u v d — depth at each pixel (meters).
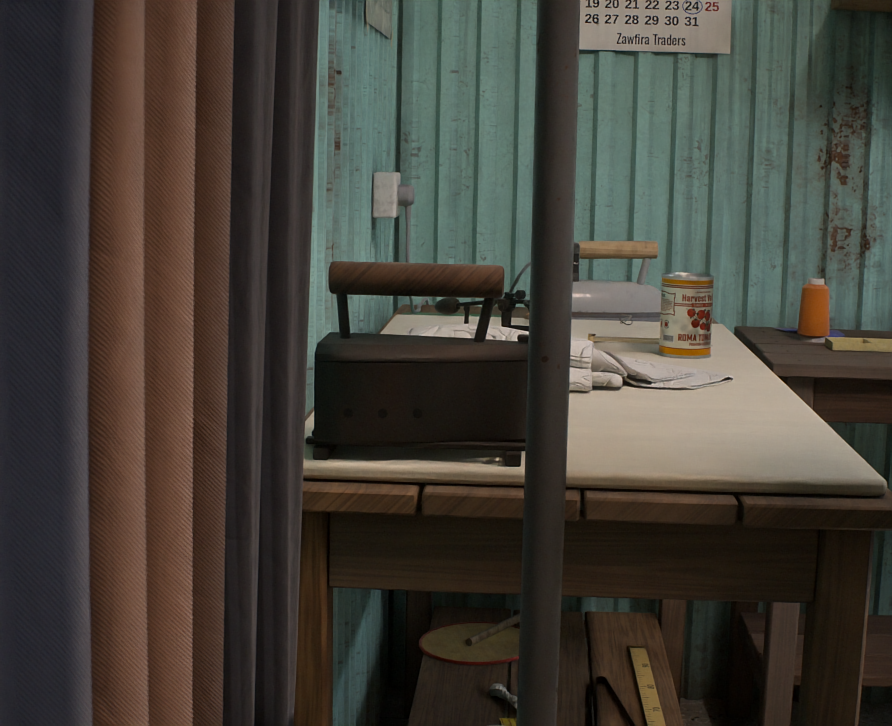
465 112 2.757
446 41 2.730
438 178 2.770
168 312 0.543
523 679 0.984
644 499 1.233
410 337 1.325
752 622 2.690
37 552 0.410
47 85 0.392
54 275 0.401
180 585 0.561
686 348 1.954
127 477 0.481
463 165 2.772
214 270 0.613
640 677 2.378
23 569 0.408
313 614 1.284
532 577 0.971
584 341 1.688
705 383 1.721
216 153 0.606
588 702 2.288
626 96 2.733
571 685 2.361
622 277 2.783
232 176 0.694
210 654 0.638
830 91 2.703
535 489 0.962
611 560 1.266
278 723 0.870
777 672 2.357
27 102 0.390
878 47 2.679
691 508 1.230
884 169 2.721
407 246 2.418
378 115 2.481
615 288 2.516
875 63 2.683
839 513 1.216
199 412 0.619
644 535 1.261
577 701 2.291
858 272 2.752
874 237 2.731
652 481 1.252
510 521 1.267
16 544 0.406
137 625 0.491
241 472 0.719
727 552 1.258
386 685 2.876
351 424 1.269
